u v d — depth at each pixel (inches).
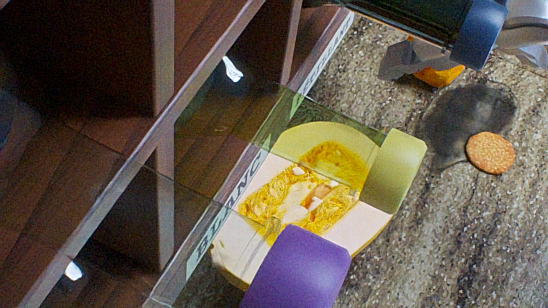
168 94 10.60
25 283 9.13
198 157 15.48
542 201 35.88
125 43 9.65
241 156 15.59
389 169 13.33
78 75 10.63
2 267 9.21
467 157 36.79
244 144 15.74
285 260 7.29
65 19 9.84
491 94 38.93
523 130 37.95
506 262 34.03
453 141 37.18
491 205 35.51
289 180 31.89
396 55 33.24
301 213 31.09
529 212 35.50
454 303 32.78
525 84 39.52
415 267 33.51
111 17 9.40
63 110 10.47
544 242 34.73
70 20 9.81
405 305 32.54
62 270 9.63
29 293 9.08
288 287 7.16
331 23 17.71
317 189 31.93
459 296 32.97
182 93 10.85
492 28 15.27
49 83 10.68
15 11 10.20
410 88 38.67
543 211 35.60
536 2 27.91
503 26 29.08
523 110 38.61
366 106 37.82
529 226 35.11
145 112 10.56
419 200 35.30
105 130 10.36
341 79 38.56
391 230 34.36
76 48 10.19
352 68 38.99
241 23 11.83
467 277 33.48
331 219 31.16
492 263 33.94
